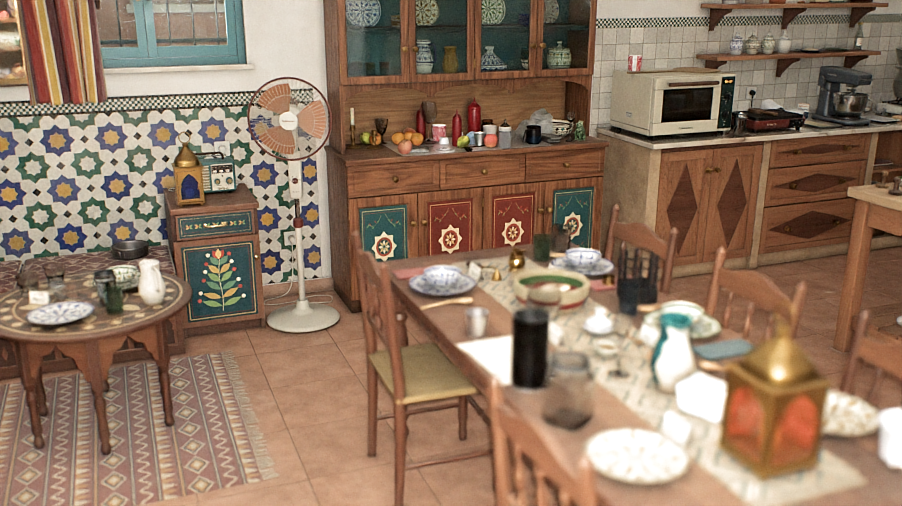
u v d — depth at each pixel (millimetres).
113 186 4571
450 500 3098
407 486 3183
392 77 4636
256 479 3222
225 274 4445
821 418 1886
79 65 4179
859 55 5887
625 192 5327
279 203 4927
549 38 5237
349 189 4579
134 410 3729
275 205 4922
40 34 4049
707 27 5631
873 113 6148
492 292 3017
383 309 2892
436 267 3091
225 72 4613
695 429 2100
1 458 3353
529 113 5331
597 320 2649
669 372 2243
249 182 4829
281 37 4666
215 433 3541
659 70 5260
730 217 5400
